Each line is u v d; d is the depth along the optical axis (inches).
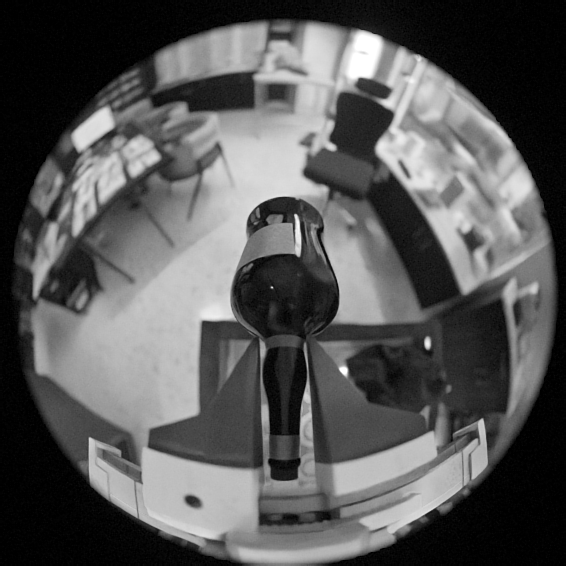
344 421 2.09
